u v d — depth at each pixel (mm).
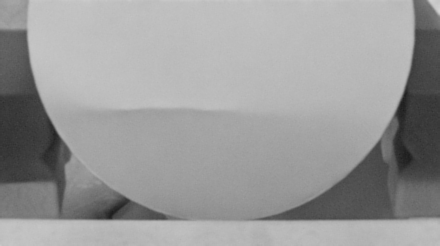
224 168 115
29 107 125
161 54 114
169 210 116
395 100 113
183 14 114
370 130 114
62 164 136
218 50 114
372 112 114
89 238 91
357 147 114
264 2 113
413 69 128
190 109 115
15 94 124
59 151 134
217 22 114
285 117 114
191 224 93
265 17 113
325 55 113
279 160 114
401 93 113
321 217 208
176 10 114
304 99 114
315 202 203
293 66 114
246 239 91
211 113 114
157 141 115
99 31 114
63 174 137
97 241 90
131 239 91
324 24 113
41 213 134
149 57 114
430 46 132
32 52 115
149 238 91
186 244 90
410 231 92
